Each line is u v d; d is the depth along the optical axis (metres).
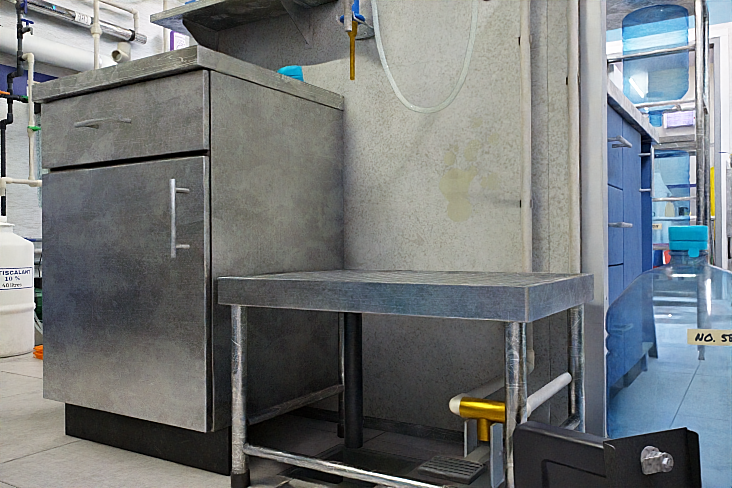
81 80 1.385
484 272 1.354
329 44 1.645
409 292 0.985
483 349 1.423
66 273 1.450
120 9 3.750
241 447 1.200
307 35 1.672
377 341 1.571
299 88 1.462
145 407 1.307
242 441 1.201
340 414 1.512
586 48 1.300
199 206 1.222
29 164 2.957
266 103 1.369
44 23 3.349
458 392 1.456
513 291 0.897
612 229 1.583
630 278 1.802
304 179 1.482
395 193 1.542
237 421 1.199
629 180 1.800
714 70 5.031
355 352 1.291
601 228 1.285
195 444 1.312
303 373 1.473
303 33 1.657
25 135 3.257
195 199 1.227
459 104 1.453
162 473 1.283
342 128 1.619
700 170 2.459
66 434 1.549
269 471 1.289
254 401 1.329
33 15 3.298
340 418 1.512
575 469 0.803
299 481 1.234
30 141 2.957
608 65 5.547
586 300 1.186
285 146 1.423
